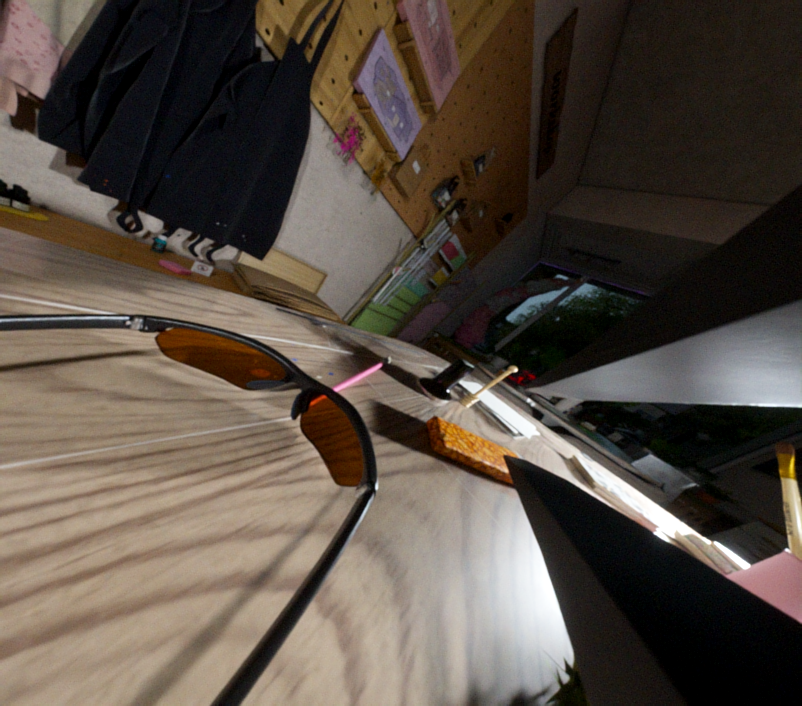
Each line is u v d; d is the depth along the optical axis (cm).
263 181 90.7
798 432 212.7
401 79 90.4
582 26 118.2
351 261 155.0
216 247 101.2
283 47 70.9
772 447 217.2
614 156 195.7
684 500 187.3
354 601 6.4
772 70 117.3
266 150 82.1
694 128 152.8
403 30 78.7
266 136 78.5
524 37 105.0
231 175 81.8
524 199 204.3
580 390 6.3
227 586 5.4
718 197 181.1
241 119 72.7
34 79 52.5
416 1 74.8
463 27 90.6
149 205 77.8
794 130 130.8
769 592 16.4
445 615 7.4
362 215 133.0
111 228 82.7
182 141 71.3
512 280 363.3
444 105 108.8
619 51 140.1
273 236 108.9
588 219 229.4
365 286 182.6
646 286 271.7
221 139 74.0
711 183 175.2
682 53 127.9
